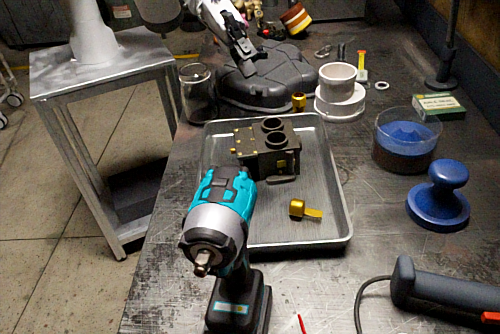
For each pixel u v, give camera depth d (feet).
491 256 1.956
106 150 7.866
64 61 4.422
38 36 11.957
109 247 5.937
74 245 6.024
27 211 6.691
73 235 6.184
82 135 8.356
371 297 1.839
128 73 4.101
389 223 2.167
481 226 2.102
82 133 8.416
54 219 6.491
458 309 1.761
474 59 2.946
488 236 2.049
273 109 3.138
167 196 2.477
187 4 2.635
